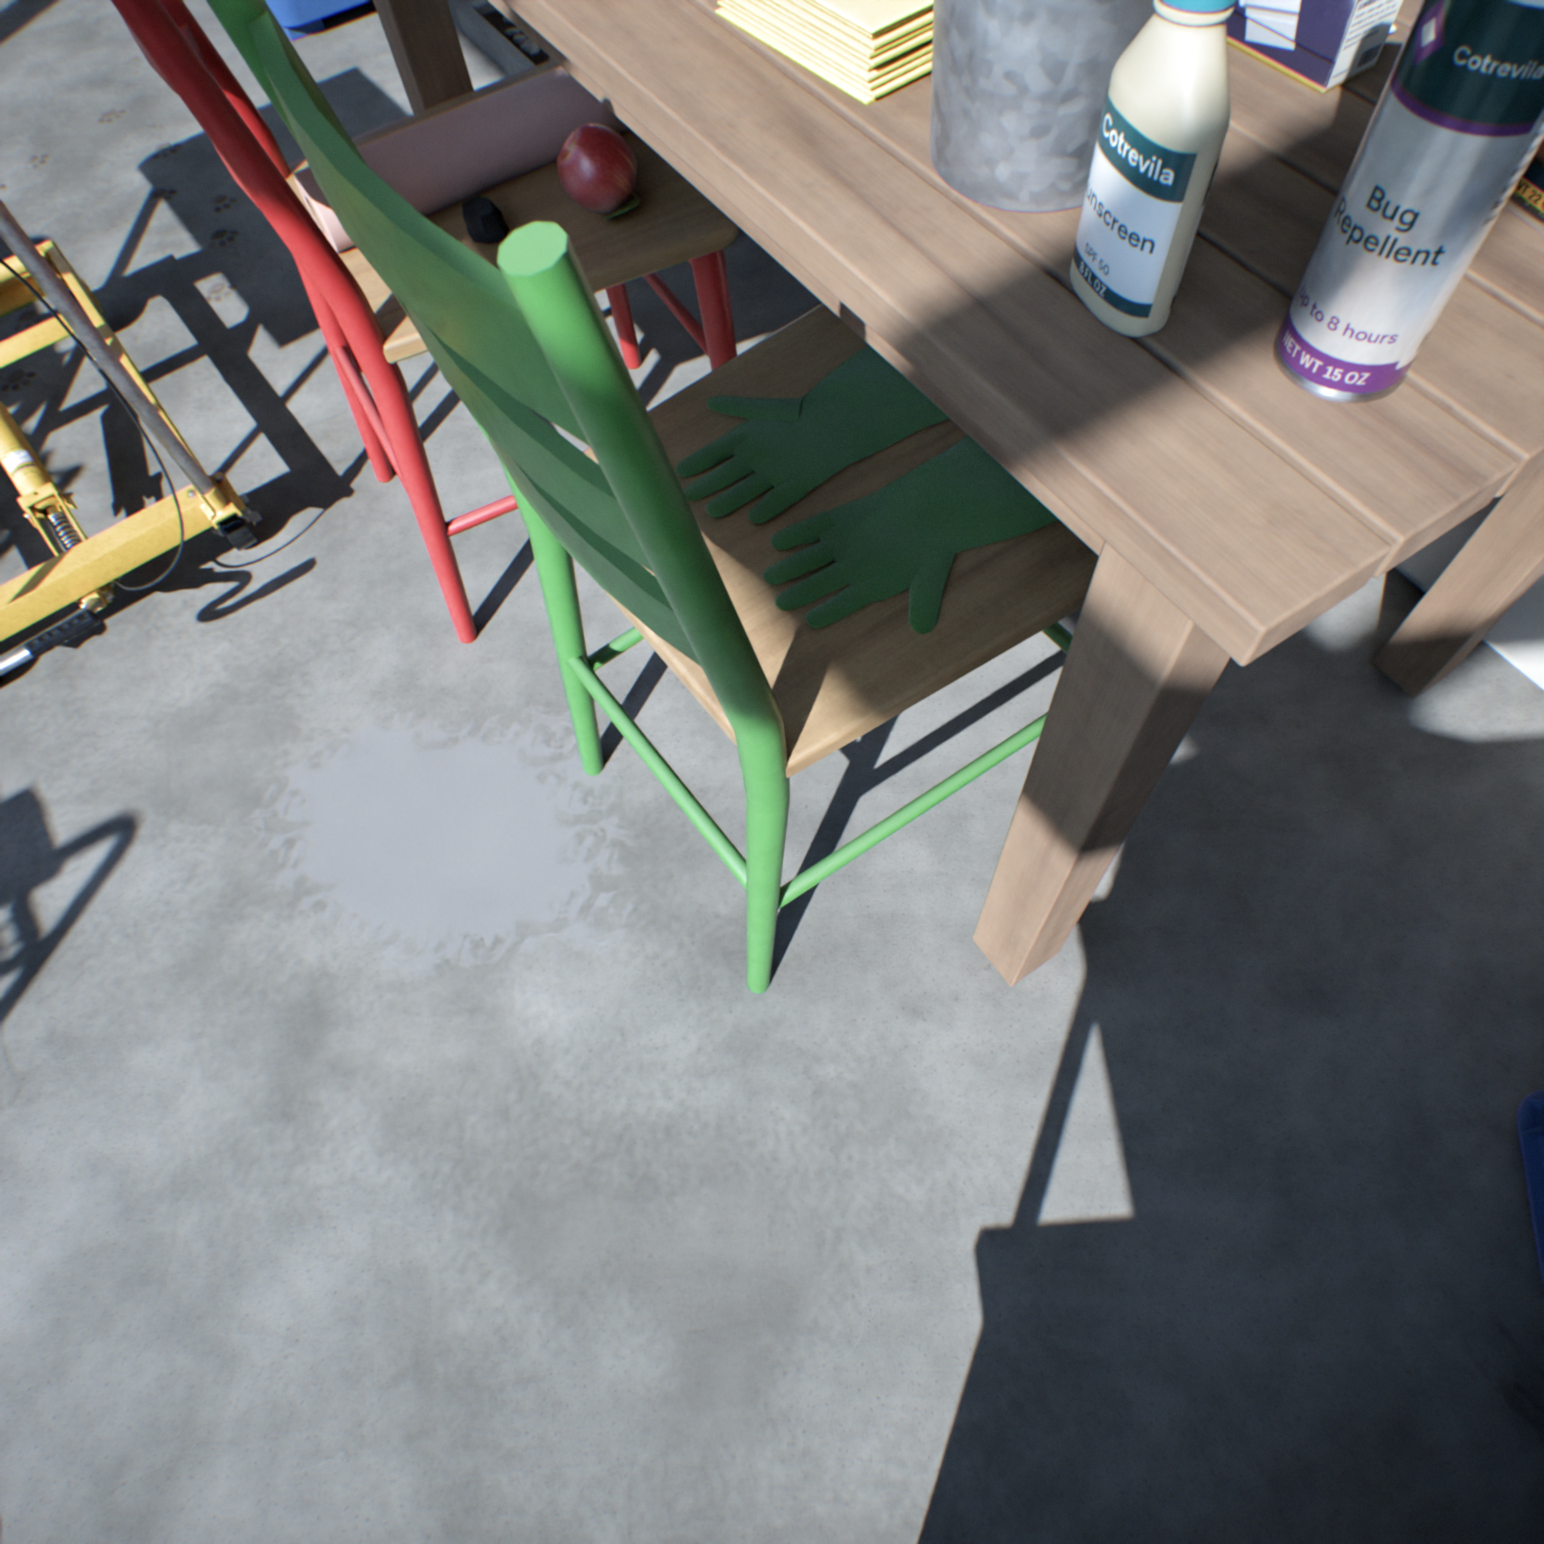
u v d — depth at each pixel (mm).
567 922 1196
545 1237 1038
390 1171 1075
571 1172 1067
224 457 1580
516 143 1073
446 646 1388
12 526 1536
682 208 1077
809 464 888
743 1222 1037
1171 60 424
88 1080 1135
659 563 509
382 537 1485
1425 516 467
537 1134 1086
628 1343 990
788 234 605
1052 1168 1046
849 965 1156
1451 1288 976
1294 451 489
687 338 1651
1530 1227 997
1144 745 674
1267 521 470
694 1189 1053
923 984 1142
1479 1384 938
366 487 1534
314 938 1201
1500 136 386
